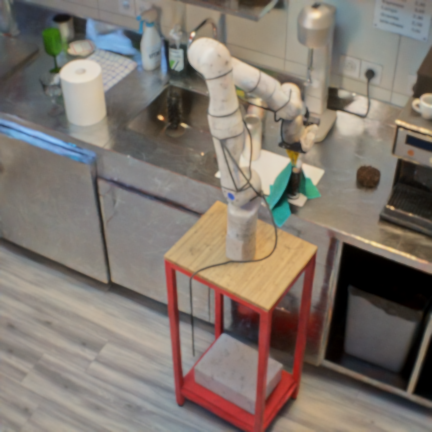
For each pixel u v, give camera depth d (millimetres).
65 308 3516
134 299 3556
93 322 3460
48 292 3583
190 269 2497
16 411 3123
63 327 3438
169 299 2681
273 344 3210
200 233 2610
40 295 3569
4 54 3335
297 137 2411
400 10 2689
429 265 2494
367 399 3167
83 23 3445
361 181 2749
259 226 2633
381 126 3001
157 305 3531
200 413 3127
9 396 3174
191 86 3188
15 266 3697
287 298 2977
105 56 3336
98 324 3452
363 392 3192
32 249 3616
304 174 2680
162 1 3184
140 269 3326
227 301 3172
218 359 3017
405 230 2600
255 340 3253
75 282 3627
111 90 3172
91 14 3418
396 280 3295
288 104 2256
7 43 3400
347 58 2923
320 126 2950
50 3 3493
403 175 2641
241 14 2729
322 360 3158
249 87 2198
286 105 2251
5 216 3550
